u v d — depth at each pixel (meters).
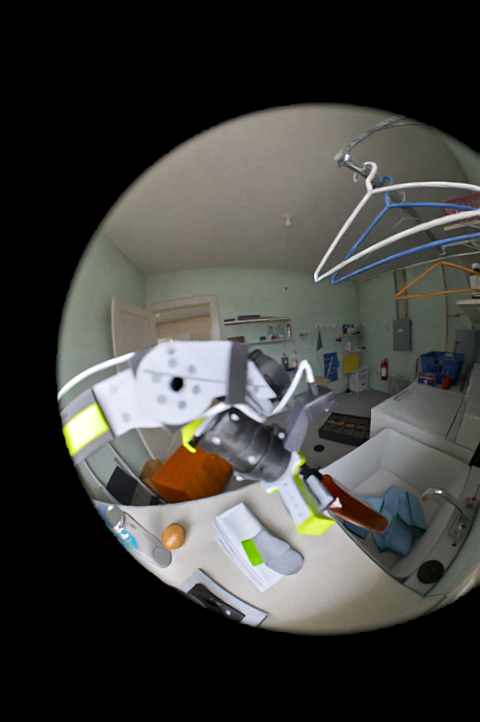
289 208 0.939
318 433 2.077
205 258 1.403
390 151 0.273
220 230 0.999
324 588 0.113
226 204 0.688
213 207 0.661
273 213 0.972
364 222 1.185
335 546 0.228
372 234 1.404
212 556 0.142
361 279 3.101
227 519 0.237
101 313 0.378
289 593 0.094
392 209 0.915
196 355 0.080
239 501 0.350
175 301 1.466
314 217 1.110
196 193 0.427
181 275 1.431
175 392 0.070
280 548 0.197
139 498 0.420
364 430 1.849
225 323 1.801
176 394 0.069
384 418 0.853
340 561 0.185
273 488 0.131
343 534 0.260
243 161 0.319
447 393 0.988
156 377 0.058
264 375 0.145
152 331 1.315
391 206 0.171
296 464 0.145
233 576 0.107
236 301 2.013
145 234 0.472
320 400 0.162
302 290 2.598
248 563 0.144
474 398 0.540
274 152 0.311
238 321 1.899
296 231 1.328
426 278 1.994
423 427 0.662
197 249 1.152
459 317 1.720
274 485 0.130
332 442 1.861
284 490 0.119
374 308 3.119
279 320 2.371
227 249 1.384
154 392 0.057
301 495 0.109
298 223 1.187
